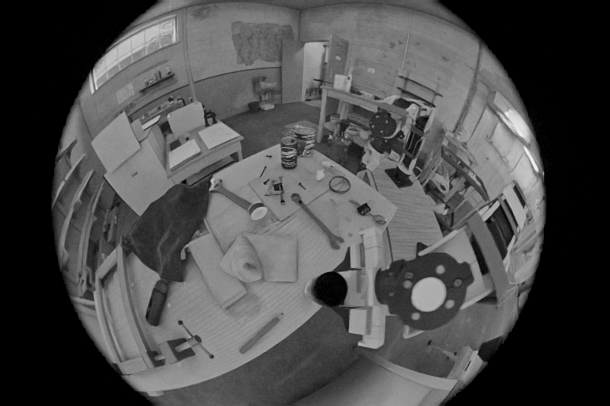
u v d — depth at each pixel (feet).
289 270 1.065
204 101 7.543
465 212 4.763
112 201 4.043
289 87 10.801
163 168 2.981
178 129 3.901
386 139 1.061
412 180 2.279
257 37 5.840
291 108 10.970
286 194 1.570
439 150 3.831
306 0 2.969
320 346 2.204
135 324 0.385
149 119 4.445
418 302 0.216
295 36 7.158
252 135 7.453
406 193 2.081
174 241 1.009
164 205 1.143
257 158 1.991
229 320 0.806
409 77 4.824
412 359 1.512
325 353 2.083
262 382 1.495
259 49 6.853
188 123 4.071
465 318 1.645
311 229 1.341
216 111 8.804
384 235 1.730
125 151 1.684
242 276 0.939
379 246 0.646
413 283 0.247
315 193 1.597
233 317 0.827
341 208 1.504
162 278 0.804
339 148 5.057
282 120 8.957
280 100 11.963
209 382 1.156
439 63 2.616
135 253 0.935
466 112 3.167
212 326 0.746
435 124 5.409
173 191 1.262
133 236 0.848
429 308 0.185
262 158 1.992
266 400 1.103
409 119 0.839
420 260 0.252
